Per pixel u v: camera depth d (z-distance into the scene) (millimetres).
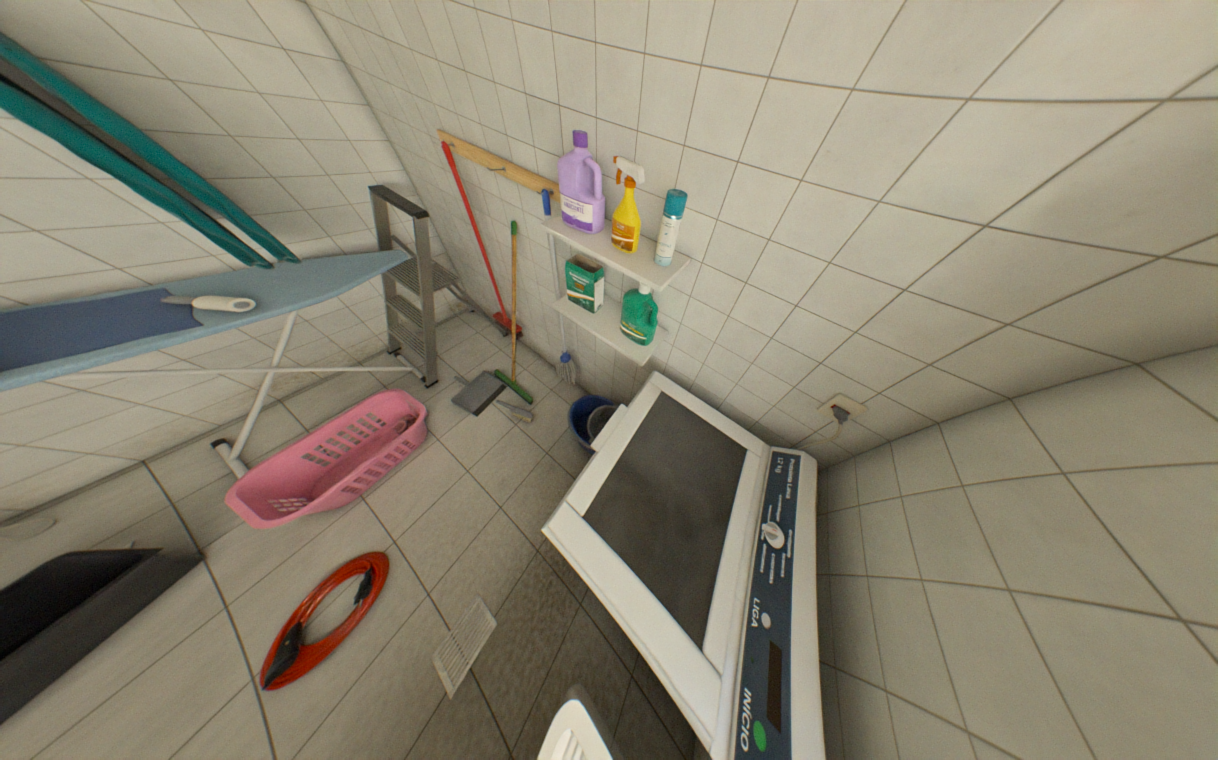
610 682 1137
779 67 499
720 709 601
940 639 532
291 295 1219
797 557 701
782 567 700
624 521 1158
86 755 1058
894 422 749
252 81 1197
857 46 444
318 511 1294
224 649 1147
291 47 1226
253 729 1060
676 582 714
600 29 631
